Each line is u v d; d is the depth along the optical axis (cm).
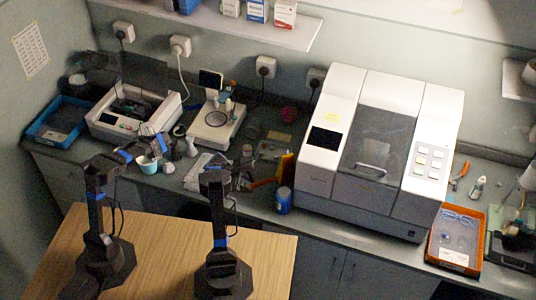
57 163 215.0
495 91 188.9
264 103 233.2
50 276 165.8
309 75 207.8
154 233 178.8
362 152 182.4
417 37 183.6
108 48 245.8
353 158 193.4
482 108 196.3
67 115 221.5
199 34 218.7
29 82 207.1
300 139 217.3
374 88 180.0
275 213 189.1
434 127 172.8
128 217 183.3
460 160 211.7
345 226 186.1
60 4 212.6
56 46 217.4
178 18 188.3
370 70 187.6
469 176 205.6
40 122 215.5
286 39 181.0
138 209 220.5
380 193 166.9
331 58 203.5
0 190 207.4
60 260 170.1
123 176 199.6
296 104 226.8
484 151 209.5
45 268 167.8
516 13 164.9
